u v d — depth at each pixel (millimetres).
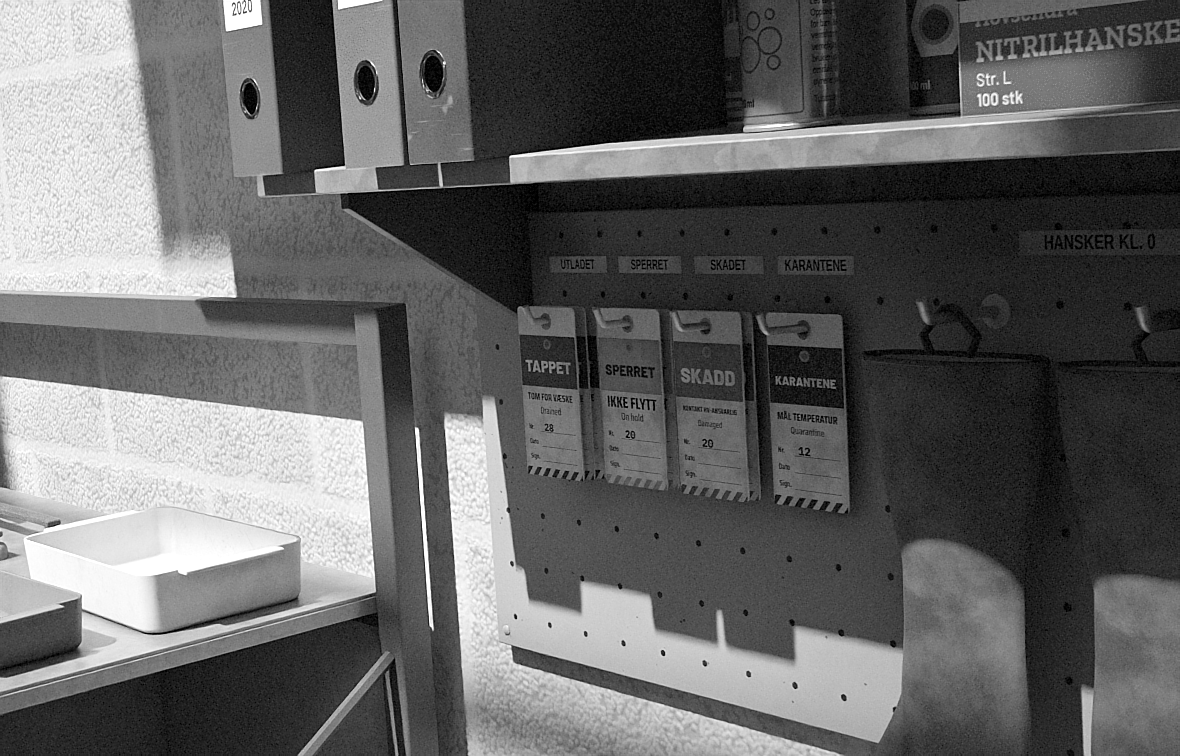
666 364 1611
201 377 2355
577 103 1449
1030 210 1309
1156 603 1202
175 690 2452
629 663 1733
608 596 1744
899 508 1364
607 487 1723
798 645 1553
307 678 2169
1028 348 1327
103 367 2579
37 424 2787
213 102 2234
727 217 1550
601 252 1684
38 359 2751
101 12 2434
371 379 1925
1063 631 1337
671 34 1498
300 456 2187
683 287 1604
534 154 1385
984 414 1286
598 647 1767
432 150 1435
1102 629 1244
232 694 2324
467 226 1727
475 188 1728
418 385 1972
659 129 1499
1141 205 1238
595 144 1451
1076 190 1294
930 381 1315
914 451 1339
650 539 1685
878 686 1488
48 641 1862
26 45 2632
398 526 1936
